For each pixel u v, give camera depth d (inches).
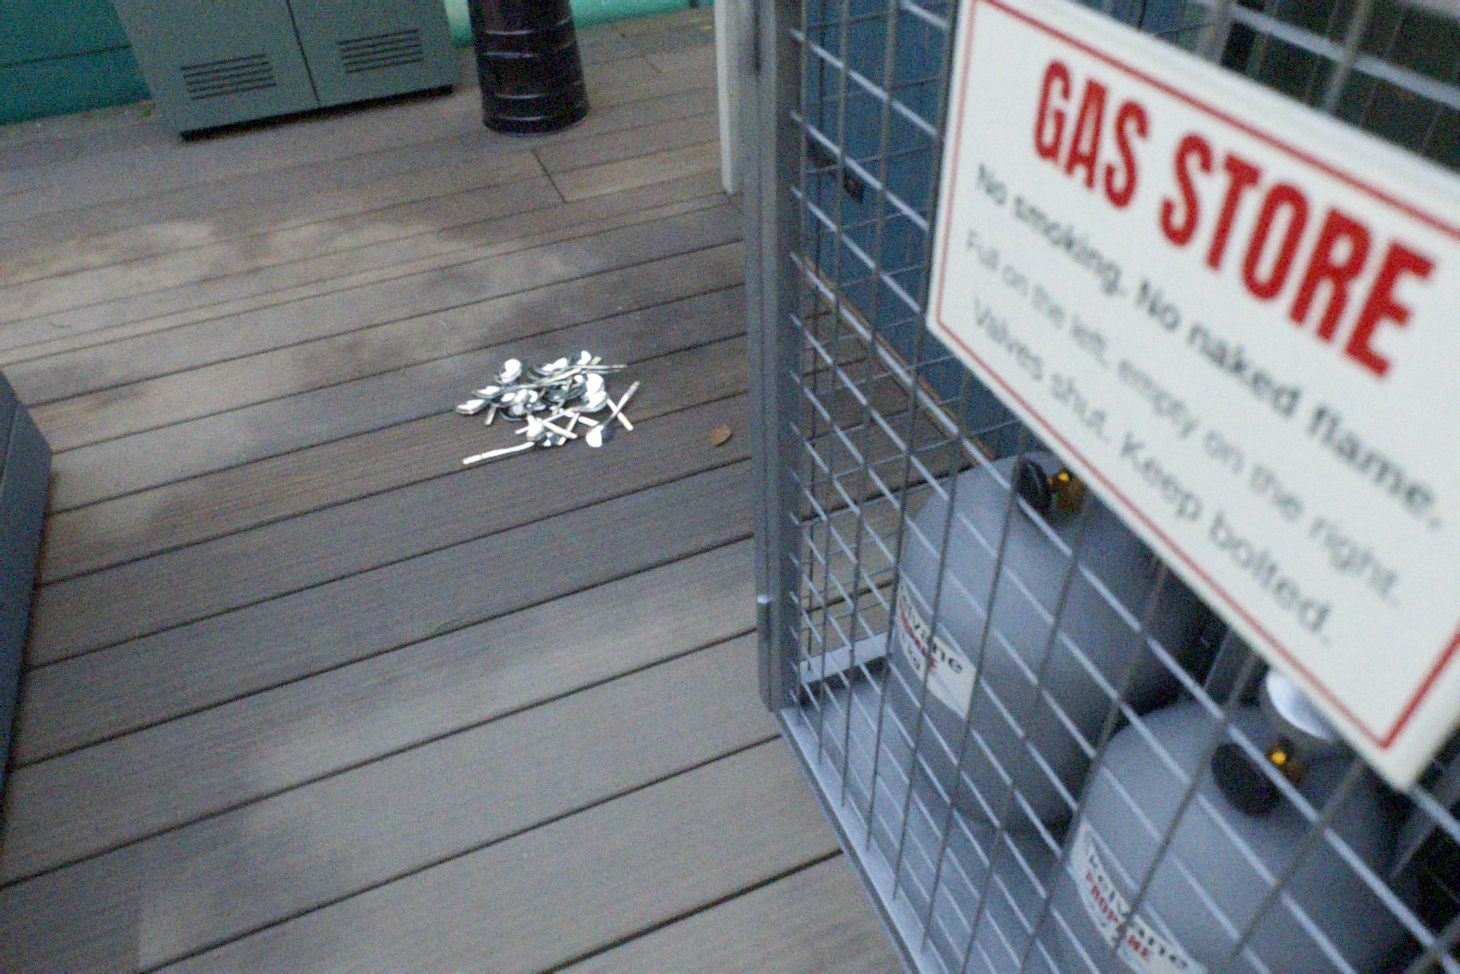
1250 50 31.34
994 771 34.92
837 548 50.92
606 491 54.77
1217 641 42.61
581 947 36.61
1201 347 14.02
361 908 38.02
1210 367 13.97
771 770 41.70
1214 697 29.96
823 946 36.30
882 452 56.30
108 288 73.01
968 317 19.52
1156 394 15.15
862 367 62.28
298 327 68.15
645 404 60.38
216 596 50.14
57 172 88.26
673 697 44.58
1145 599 30.98
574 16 111.41
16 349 67.50
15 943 37.53
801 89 25.23
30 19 93.43
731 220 76.97
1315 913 25.54
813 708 43.66
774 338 29.88
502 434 58.78
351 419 60.40
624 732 43.33
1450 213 10.28
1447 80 27.48
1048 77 15.42
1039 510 31.17
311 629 48.33
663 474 55.63
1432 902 35.70
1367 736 13.20
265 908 38.15
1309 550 13.23
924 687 27.53
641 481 55.27
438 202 81.12
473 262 73.74
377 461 57.41
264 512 54.59
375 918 37.71
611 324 66.97
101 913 38.26
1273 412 13.15
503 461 56.96
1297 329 12.44
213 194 83.81
